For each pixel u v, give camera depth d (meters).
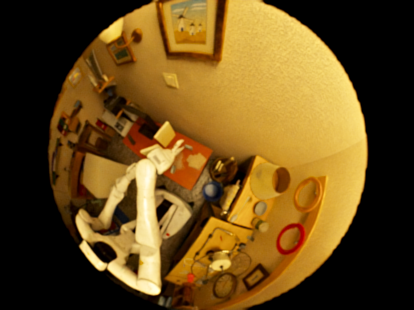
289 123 0.295
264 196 0.493
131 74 0.409
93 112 0.883
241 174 1.218
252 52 0.153
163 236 0.708
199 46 0.186
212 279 0.345
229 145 0.781
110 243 0.142
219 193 1.159
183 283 0.292
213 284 0.272
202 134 0.849
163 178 1.328
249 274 0.197
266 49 0.121
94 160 0.699
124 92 0.723
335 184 0.133
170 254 0.957
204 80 0.334
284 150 0.450
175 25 0.103
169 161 0.403
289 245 0.198
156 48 0.212
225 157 1.038
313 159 0.330
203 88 0.379
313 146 0.278
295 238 0.199
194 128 0.815
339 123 0.095
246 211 0.531
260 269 0.185
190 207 1.021
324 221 0.105
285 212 0.384
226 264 0.296
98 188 0.626
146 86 0.511
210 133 0.758
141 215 0.267
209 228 0.529
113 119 0.966
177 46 0.197
